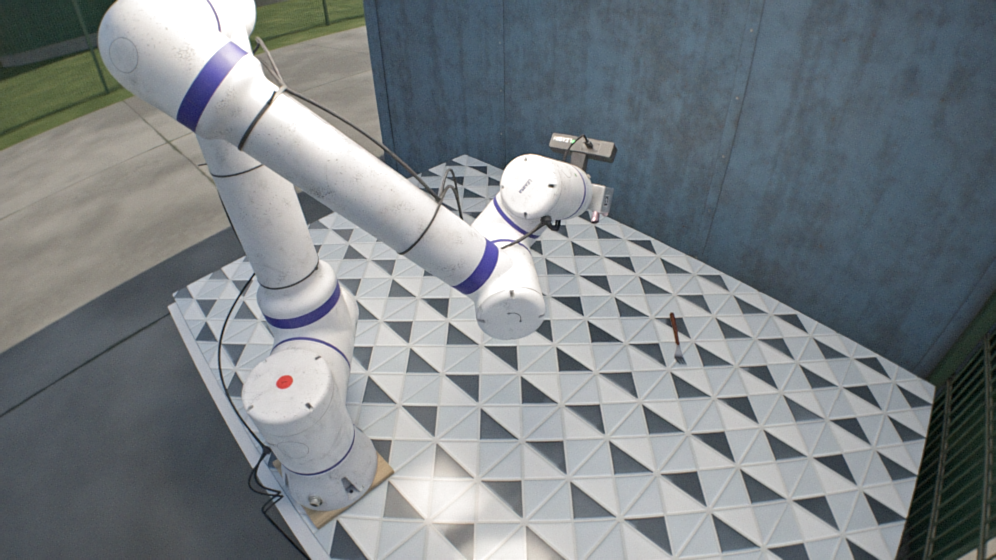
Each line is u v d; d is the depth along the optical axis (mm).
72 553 1398
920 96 952
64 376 2094
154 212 3423
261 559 1470
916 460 854
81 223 3379
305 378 742
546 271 1414
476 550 801
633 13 1411
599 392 1071
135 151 4564
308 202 3385
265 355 1175
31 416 1880
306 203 3375
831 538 756
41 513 1504
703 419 997
